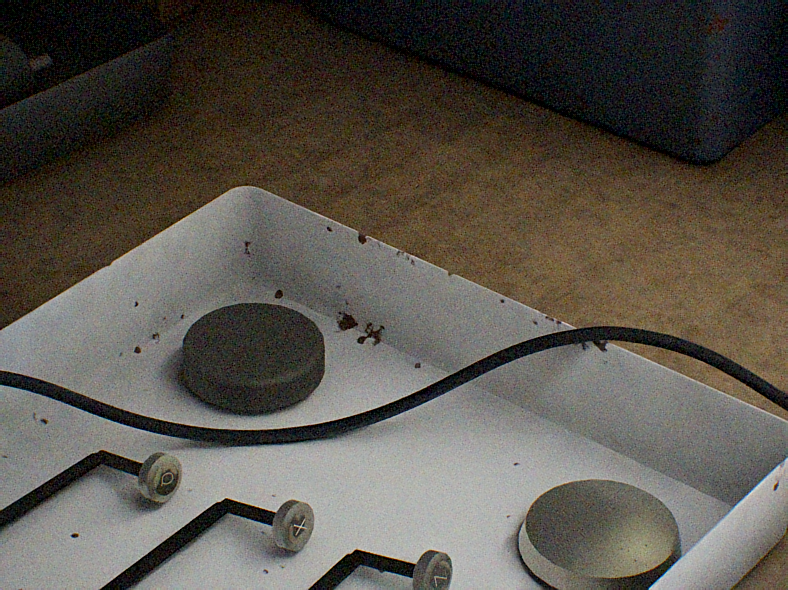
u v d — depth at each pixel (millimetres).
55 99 779
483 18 829
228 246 723
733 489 645
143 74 807
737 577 615
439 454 664
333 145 808
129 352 699
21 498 638
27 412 671
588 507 621
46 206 771
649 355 708
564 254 754
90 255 747
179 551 627
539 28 814
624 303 731
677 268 748
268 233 721
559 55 814
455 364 693
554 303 730
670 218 773
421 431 673
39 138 782
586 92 814
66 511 640
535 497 649
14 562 622
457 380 660
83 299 675
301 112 826
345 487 651
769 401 690
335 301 715
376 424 675
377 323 707
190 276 712
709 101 784
